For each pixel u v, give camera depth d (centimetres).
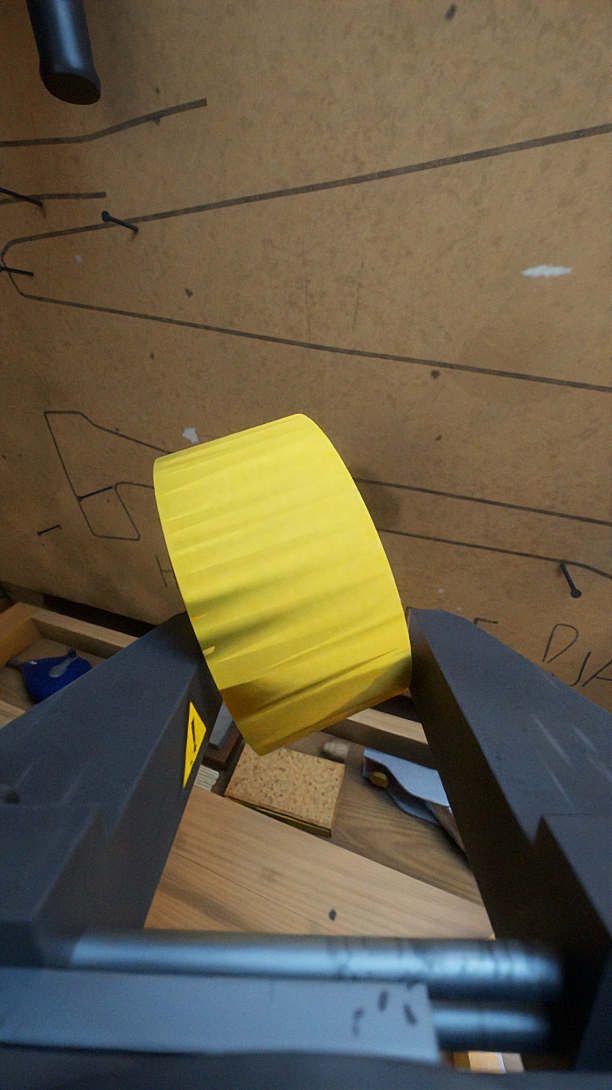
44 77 21.4
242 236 27.4
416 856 37.2
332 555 9.4
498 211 22.1
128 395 38.2
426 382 28.1
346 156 23.2
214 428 36.7
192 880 32.7
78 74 21.3
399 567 37.5
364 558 9.5
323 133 23.0
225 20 21.9
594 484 27.7
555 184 20.7
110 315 34.3
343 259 26.0
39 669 54.3
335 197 24.4
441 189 22.4
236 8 21.5
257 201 26.0
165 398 36.9
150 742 6.8
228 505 9.7
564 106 19.2
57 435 44.8
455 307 25.2
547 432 27.0
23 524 57.5
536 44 18.5
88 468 45.9
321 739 47.4
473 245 23.2
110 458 43.7
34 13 20.2
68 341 37.4
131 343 35.0
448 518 33.0
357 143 22.7
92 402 40.3
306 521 9.6
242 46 22.2
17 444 48.3
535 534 31.1
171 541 9.3
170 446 39.7
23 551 61.7
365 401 30.4
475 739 6.9
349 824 39.7
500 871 5.9
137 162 27.2
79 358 38.0
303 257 26.7
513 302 24.0
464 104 20.4
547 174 20.6
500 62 19.2
